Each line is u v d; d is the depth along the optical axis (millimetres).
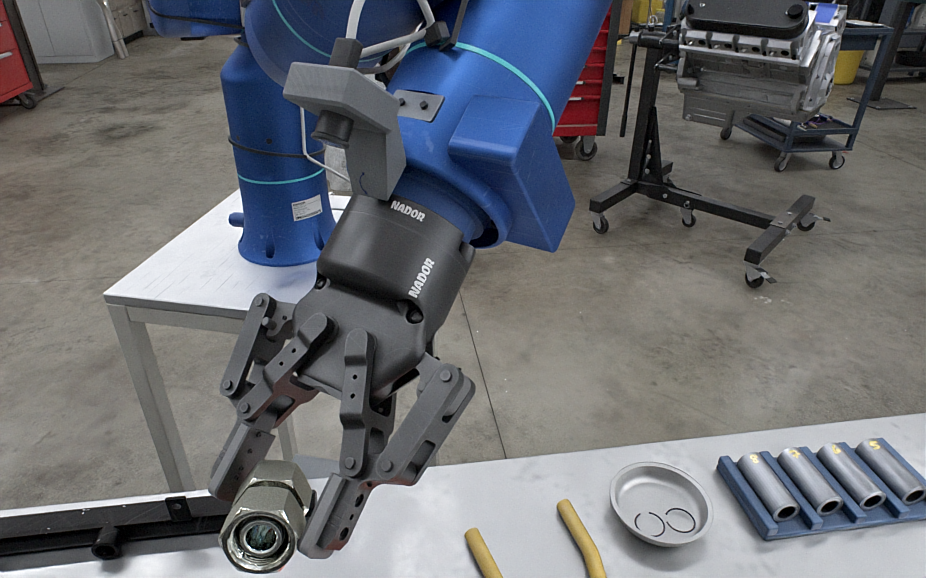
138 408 1946
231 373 321
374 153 280
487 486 539
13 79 4828
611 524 505
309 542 268
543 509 518
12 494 1645
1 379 2062
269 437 319
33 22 6624
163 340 2267
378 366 293
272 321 331
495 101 288
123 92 5659
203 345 2243
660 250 2944
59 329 2321
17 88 4879
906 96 5847
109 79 6143
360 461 275
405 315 299
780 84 2513
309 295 326
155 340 2266
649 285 2654
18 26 5362
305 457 1354
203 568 466
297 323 321
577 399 2008
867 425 609
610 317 2433
